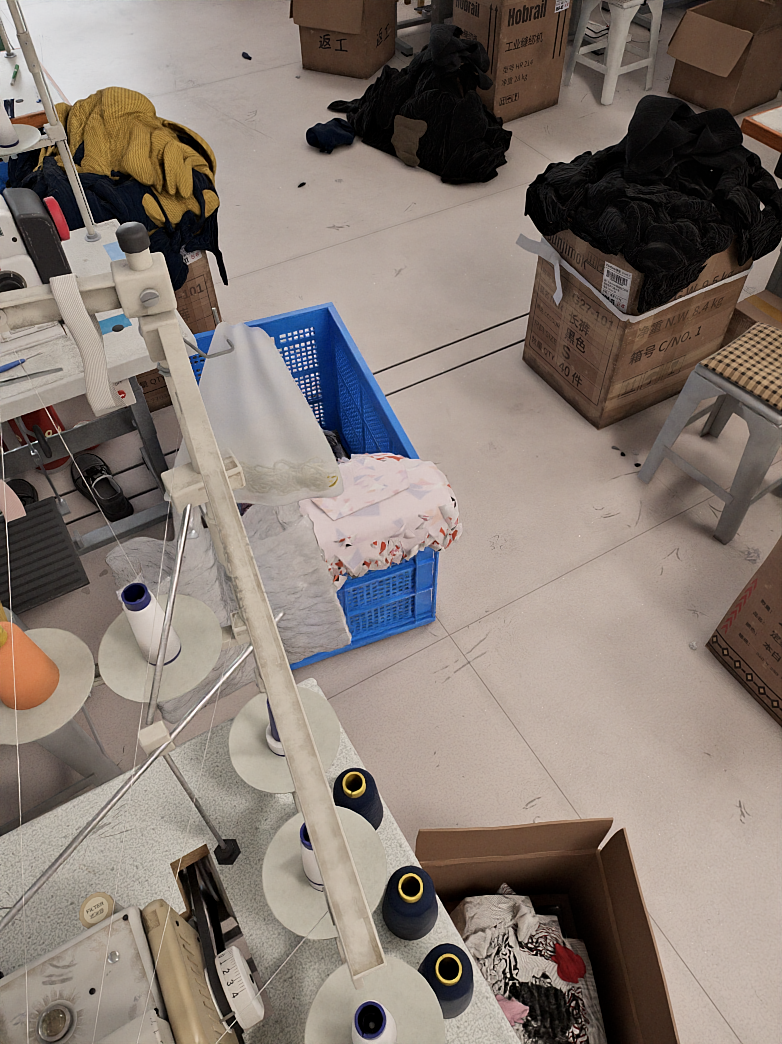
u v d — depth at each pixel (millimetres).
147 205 2012
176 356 506
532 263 3067
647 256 1925
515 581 2101
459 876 1447
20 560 2038
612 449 2411
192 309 2348
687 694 1883
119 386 1586
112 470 2384
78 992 695
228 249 3161
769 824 1686
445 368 2668
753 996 1483
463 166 3439
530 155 3635
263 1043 820
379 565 1669
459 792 1739
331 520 1538
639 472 2324
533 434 2458
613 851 1294
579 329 2324
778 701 1793
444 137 3414
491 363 2682
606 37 4542
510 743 1810
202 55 4453
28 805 1734
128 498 2315
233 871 929
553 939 1326
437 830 1238
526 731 1828
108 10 4941
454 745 1809
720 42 3655
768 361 1936
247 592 387
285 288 2982
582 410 2493
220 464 443
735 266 2207
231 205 3382
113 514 2223
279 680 356
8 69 2472
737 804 1714
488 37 3557
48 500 2130
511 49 3581
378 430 1929
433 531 1605
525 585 2092
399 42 4420
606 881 1341
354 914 293
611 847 1304
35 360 1545
